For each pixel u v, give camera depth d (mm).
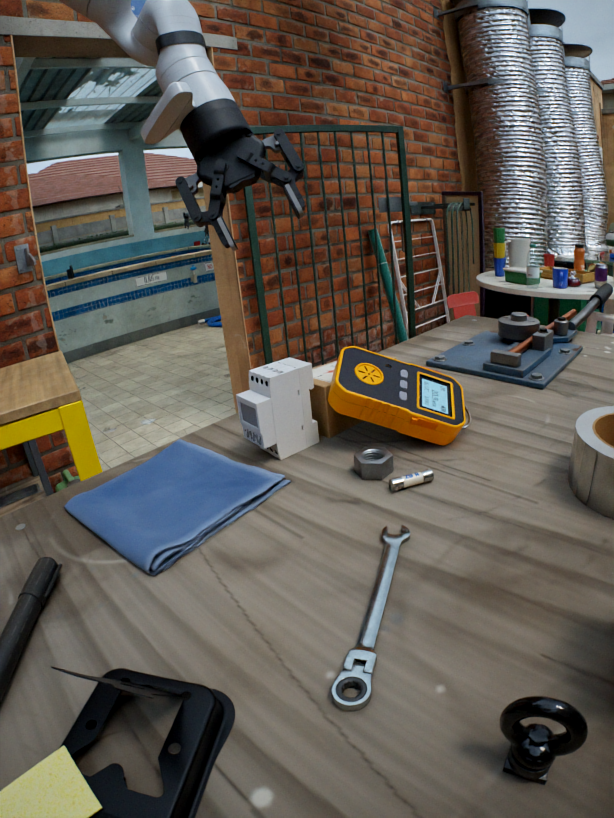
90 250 7115
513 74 3048
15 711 199
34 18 1395
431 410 425
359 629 250
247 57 2140
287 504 376
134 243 7632
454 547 304
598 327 3569
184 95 424
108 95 5258
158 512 370
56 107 4911
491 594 258
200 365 3984
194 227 8370
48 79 4154
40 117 5379
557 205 3947
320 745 184
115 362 4435
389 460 396
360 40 2656
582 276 2099
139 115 6580
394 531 329
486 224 3636
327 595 278
